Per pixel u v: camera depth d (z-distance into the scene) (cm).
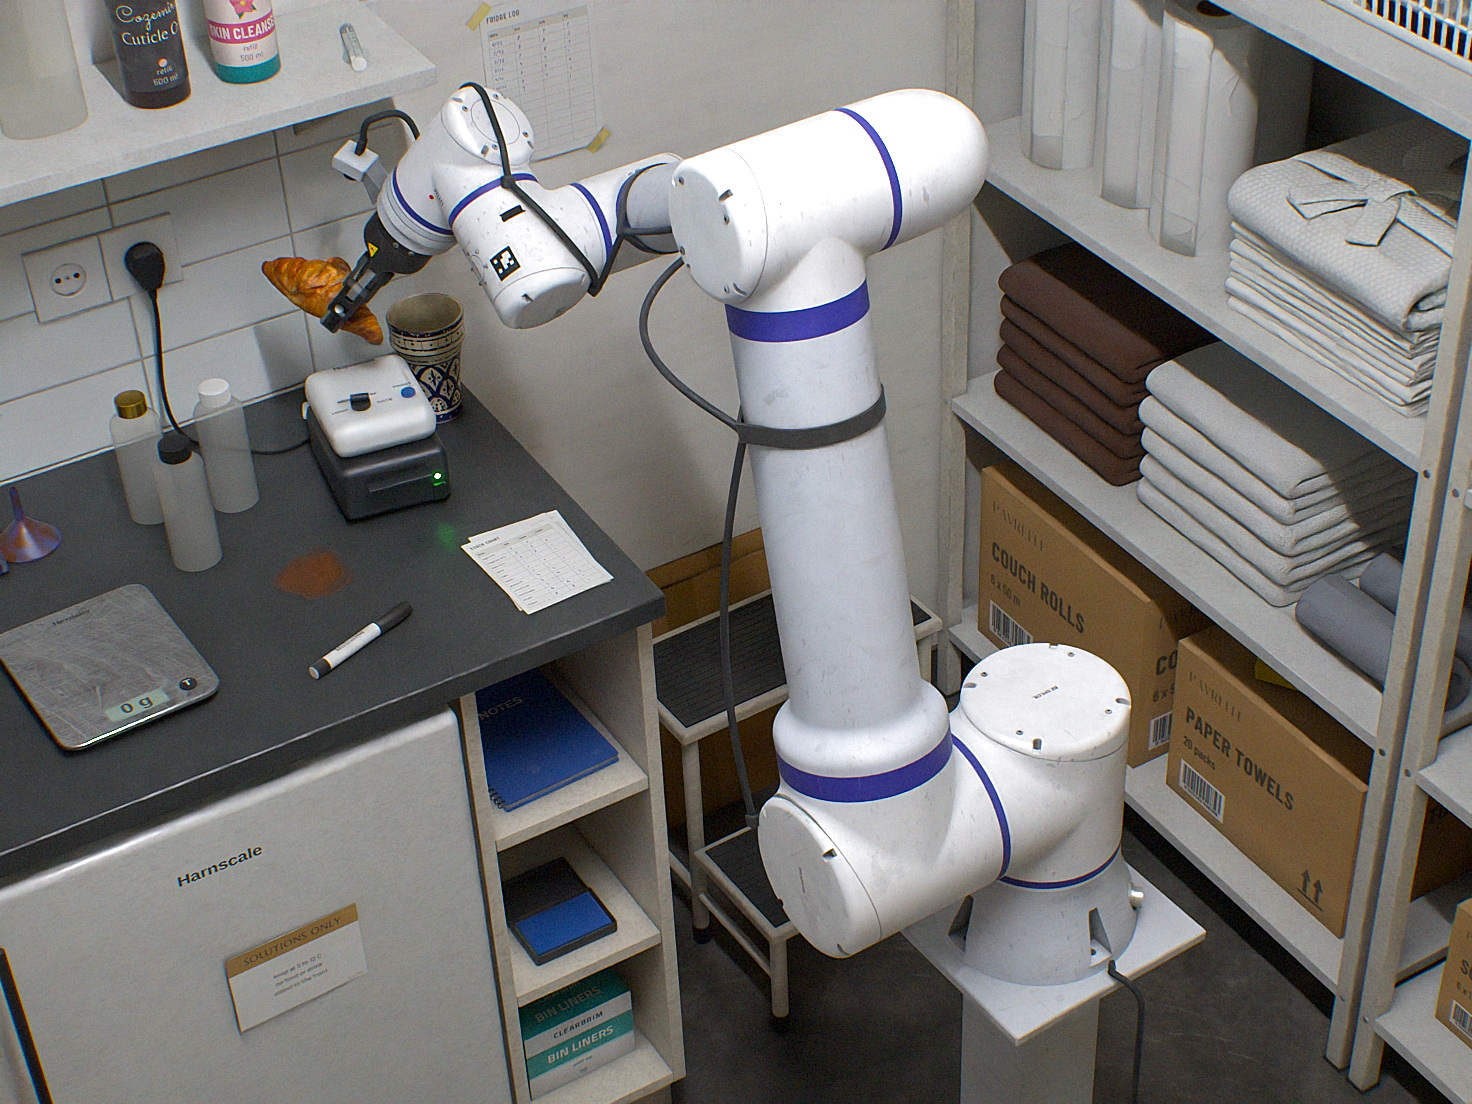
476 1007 274.7
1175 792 340.6
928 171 192.8
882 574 203.7
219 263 277.6
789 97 309.8
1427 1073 300.0
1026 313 333.2
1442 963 313.3
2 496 275.0
